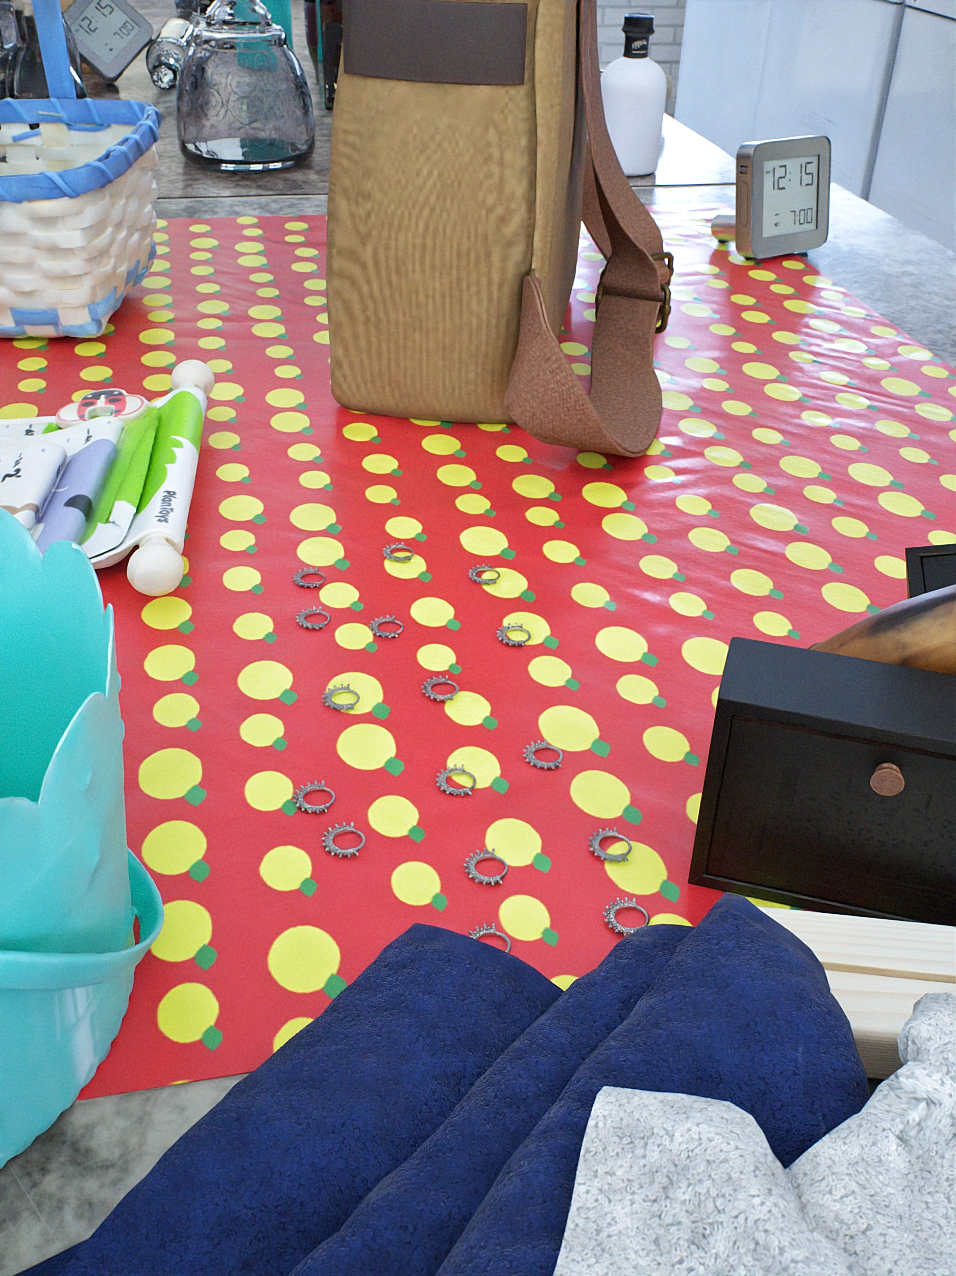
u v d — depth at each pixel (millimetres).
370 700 526
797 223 1055
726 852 431
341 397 759
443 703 526
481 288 700
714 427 767
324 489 683
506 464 715
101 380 797
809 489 701
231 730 506
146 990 396
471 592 599
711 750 409
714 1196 280
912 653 426
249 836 455
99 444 661
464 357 724
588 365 844
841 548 646
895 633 429
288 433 740
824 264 1053
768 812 417
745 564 630
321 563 617
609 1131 303
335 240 710
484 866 446
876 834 410
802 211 1054
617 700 531
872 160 3001
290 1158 329
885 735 388
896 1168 300
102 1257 297
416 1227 308
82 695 399
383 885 437
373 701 525
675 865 450
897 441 758
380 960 395
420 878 440
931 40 2713
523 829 463
